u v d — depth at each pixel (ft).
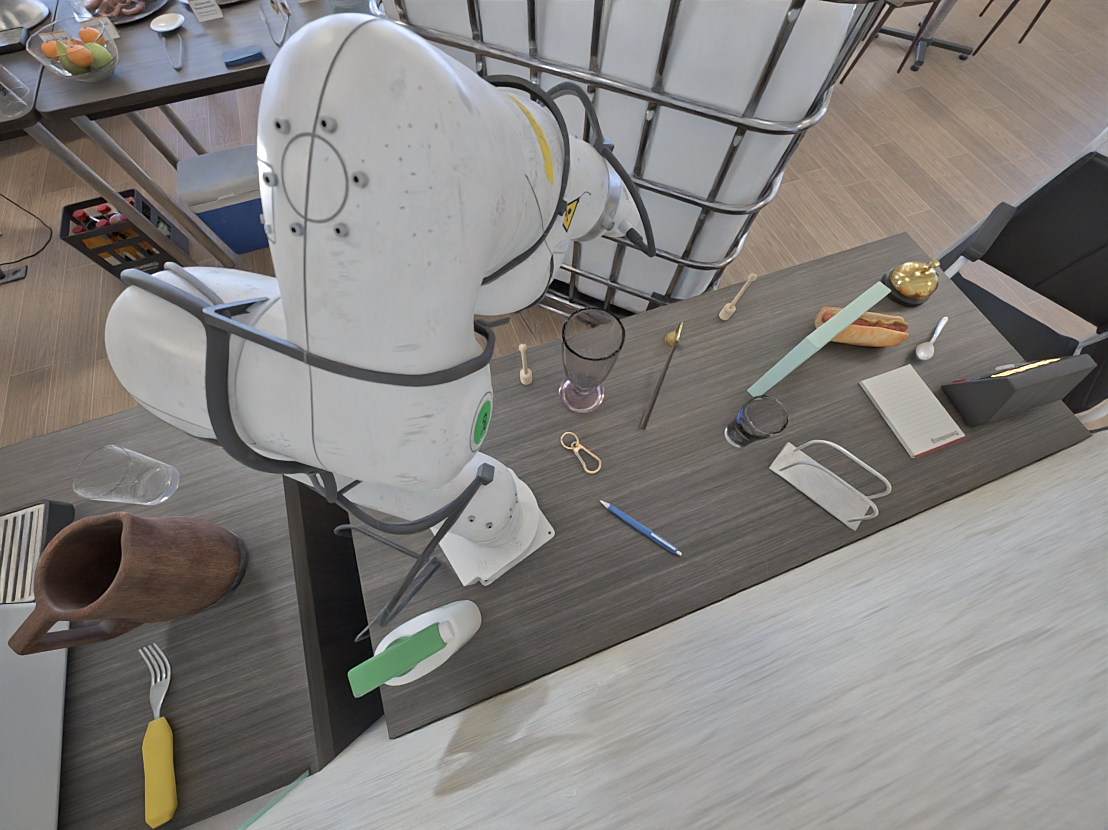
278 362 0.458
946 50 8.647
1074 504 1.242
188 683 1.678
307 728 1.621
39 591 1.297
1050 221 3.630
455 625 1.313
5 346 5.729
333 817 1.082
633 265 4.549
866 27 2.471
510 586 1.827
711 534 1.915
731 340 2.327
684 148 3.220
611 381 2.224
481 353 0.558
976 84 8.180
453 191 0.355
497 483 1.094
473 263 0.413
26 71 4.169
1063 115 7.818
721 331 2.350
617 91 2.972
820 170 7.153
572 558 1.873
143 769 1.566
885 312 2.406
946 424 2.107
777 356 2.287
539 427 2.120
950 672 0.683
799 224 6.651
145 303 0.491
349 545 2.492
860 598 1.185
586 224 1.094
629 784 0.728
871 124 7.655
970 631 0.782
